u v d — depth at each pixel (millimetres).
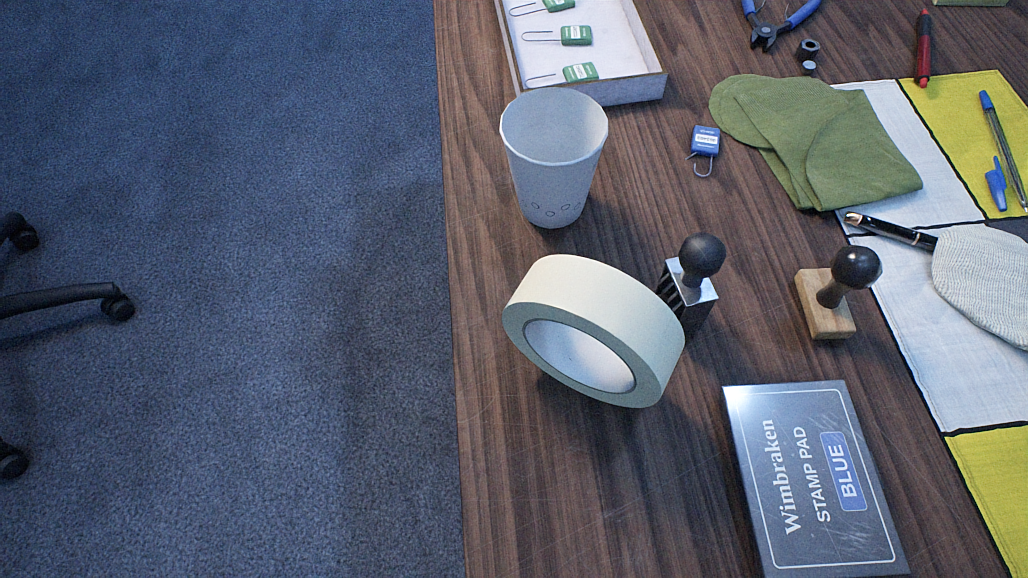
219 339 1275
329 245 1401
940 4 634
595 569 355
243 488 1114
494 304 450
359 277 1354
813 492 360
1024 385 412
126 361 1250
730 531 365
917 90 566
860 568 338
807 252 472
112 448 1155
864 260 379
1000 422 398
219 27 1829
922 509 371
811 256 470
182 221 1441
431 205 1460
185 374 1234
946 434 394
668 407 407
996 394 408
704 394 411
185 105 1651
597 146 447
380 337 1275
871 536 347
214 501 1102
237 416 1186
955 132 537
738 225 486
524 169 420
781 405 388
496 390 414
